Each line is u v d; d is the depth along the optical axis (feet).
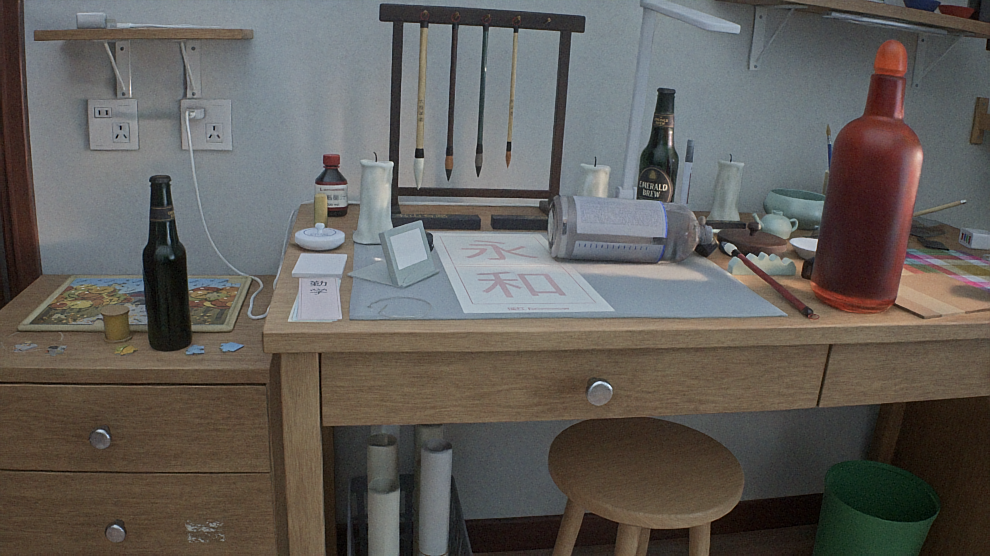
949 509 4.906
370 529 3.913
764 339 2.777
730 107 4.611
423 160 4.011
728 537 5.538
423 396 2.700
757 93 4.611
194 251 4.359
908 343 2.986
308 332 2.491
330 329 2.511
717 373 2.868
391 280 2.942
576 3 4.277
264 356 3.307
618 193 4.413
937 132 4.898
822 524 4.688
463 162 4.457
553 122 4.469
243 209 4.334
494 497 5.189
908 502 4.773
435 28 4.200
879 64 2.782
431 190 4.141
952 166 4.998
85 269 4.282
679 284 3.178
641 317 2.778
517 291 2.966
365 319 2.605
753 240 3.635
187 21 3.971
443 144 4.407
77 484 3.217
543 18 3.944
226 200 4.302
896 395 3.057
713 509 3.397
